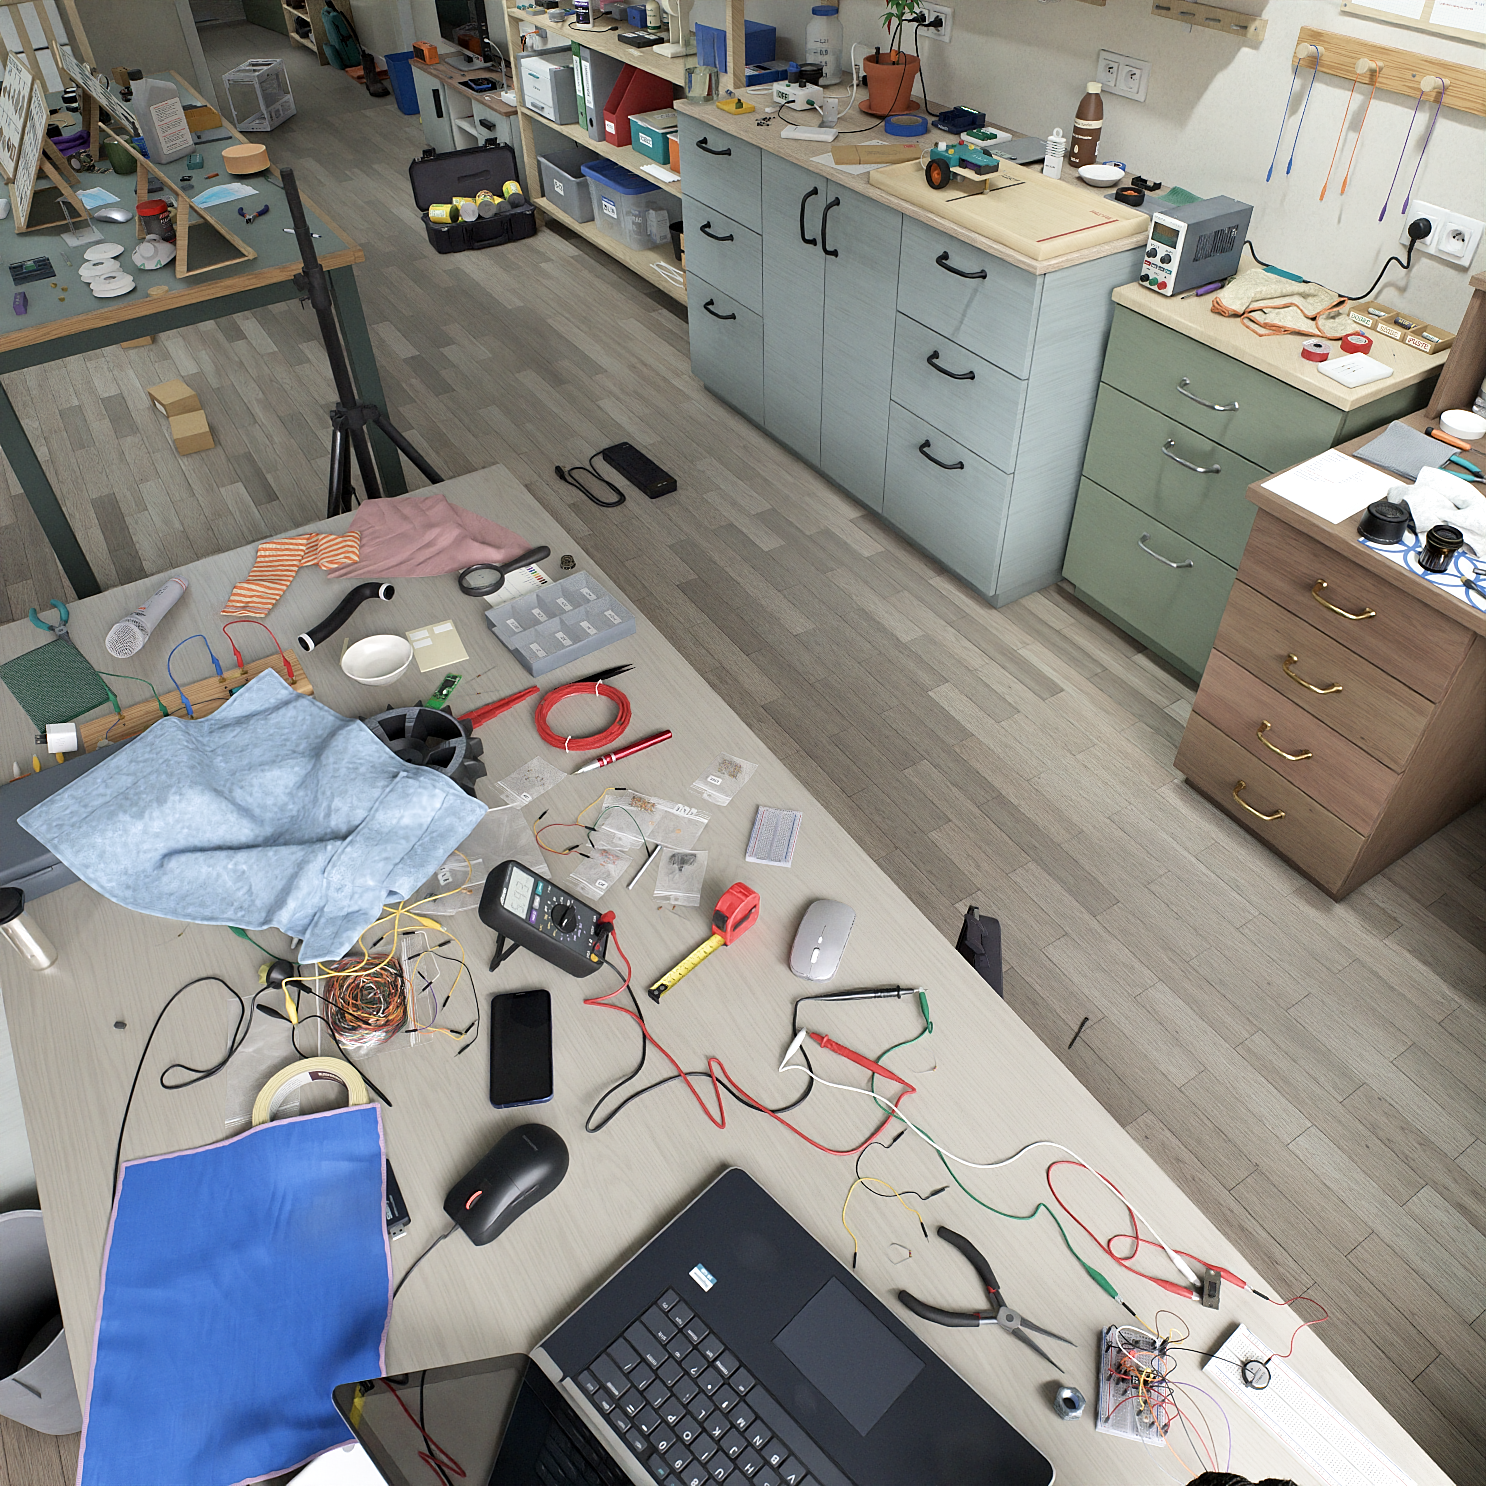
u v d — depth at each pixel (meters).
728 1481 0.878
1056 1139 1.099
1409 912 2.206
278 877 1.316
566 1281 1.010
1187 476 2.427
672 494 3.354
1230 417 2.273
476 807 1.379
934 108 3.109
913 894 2.266
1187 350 2.299
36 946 1.237
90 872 1.323
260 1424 0.917
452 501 1.953
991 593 2.862
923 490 2.930
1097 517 2.710
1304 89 2.259
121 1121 1.127
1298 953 2.143
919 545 3.116
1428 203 2.141
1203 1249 1.018
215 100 6.017
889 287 2.724
